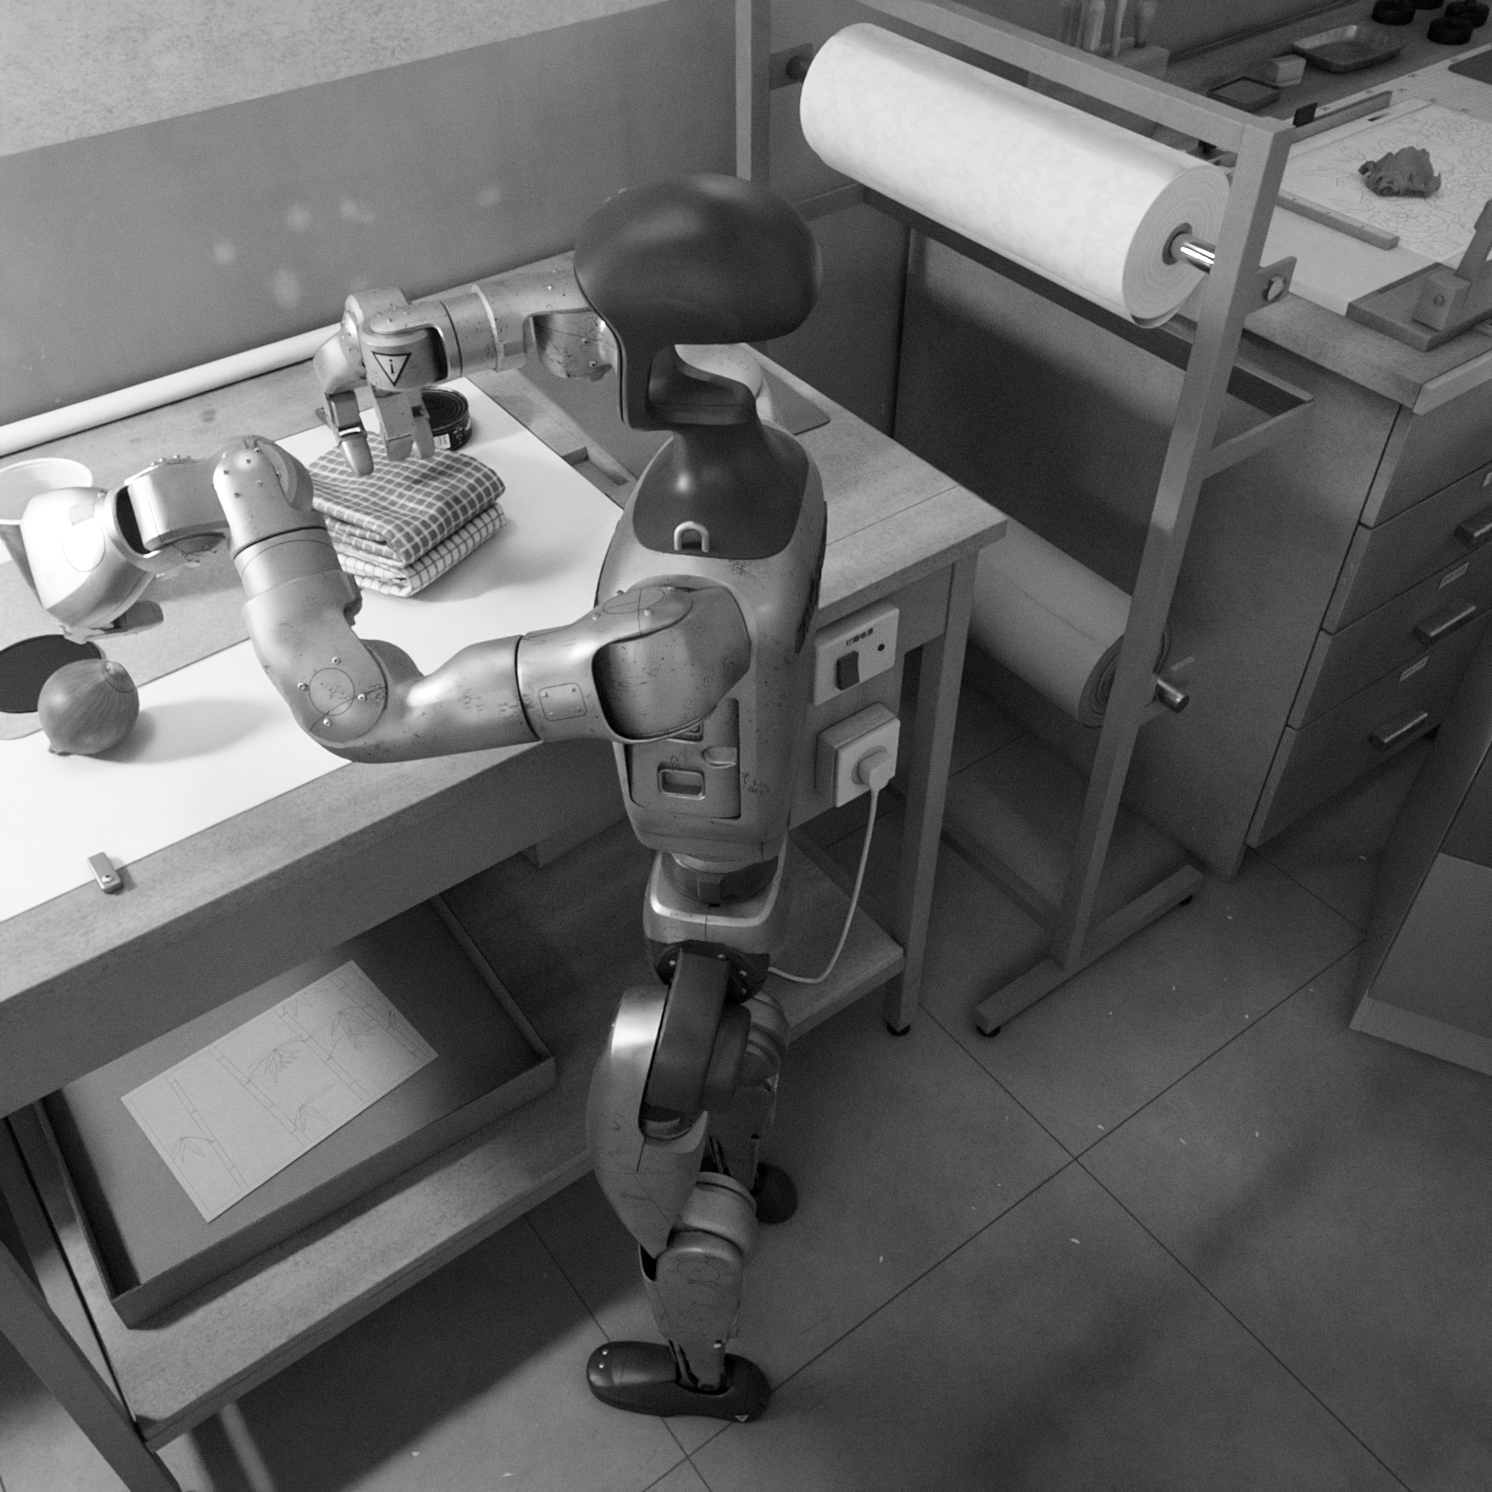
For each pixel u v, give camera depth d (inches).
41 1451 62.61
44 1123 62.39
